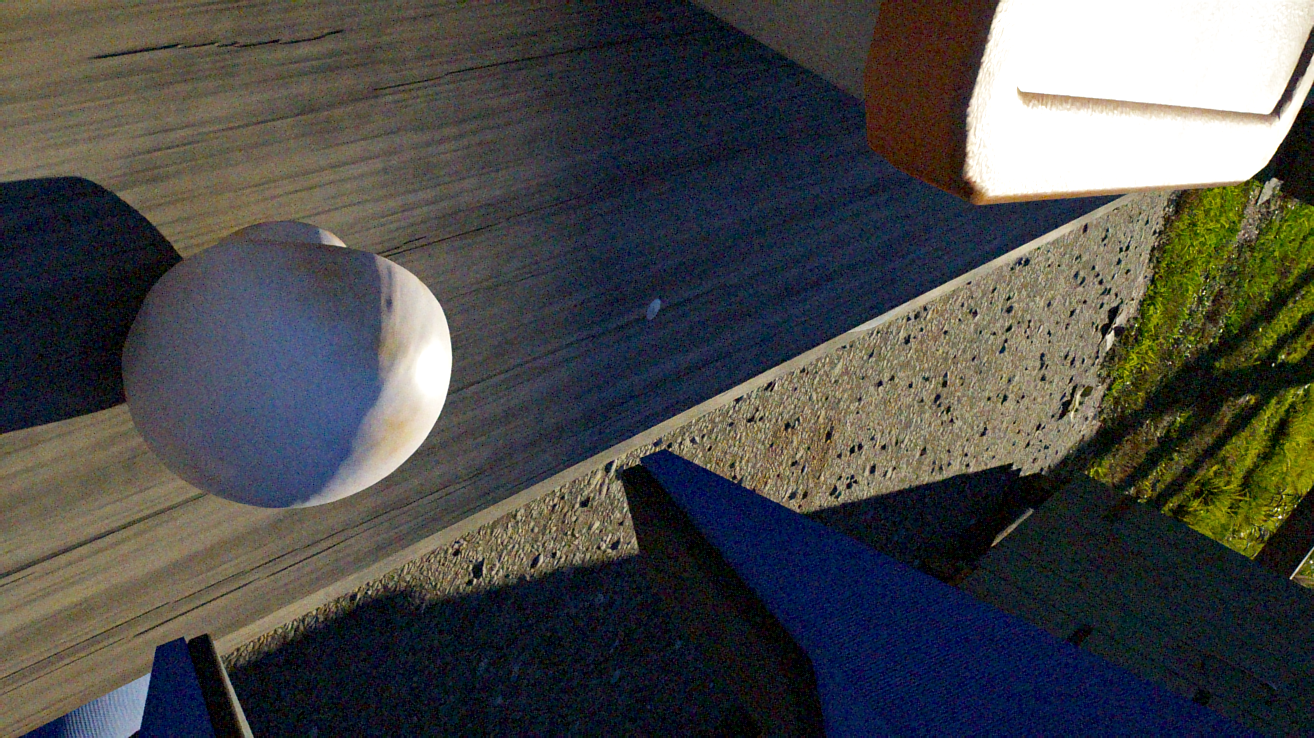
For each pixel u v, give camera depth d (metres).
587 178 0.263
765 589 0.128
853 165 0.343
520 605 2.055
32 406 0.188
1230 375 5.418
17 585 0.198
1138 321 4.026
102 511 0.205
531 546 2.010
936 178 0.193
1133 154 0.242
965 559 3.705
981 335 3.080
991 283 2.994
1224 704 3.152
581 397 0.293
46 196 0.176
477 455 0.273
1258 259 4.941
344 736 1.847
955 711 0.111
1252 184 4.443
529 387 0.277
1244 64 0.280
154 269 0.194
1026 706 0.110
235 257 0.180
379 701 1.876
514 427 0.278
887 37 0.182
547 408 0.285
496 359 0.265
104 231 0.185
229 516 0.226
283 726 1.735
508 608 2.032
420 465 0.260
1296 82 0.316
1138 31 0.223
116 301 0.191
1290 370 6.542
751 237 0.319
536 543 2.017
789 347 0.357
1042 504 3.675
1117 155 0.235
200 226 0.197
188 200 0.194
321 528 0.246
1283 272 5.428
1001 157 0.196
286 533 0.239
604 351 0.292
